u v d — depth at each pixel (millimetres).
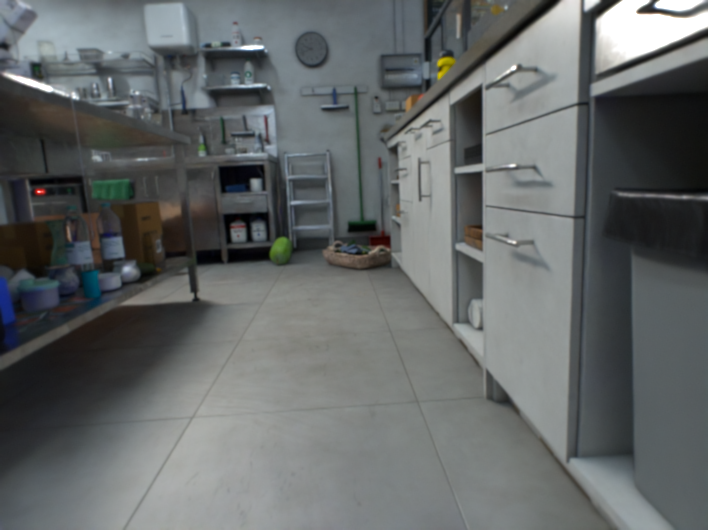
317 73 4022
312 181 4178
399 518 794
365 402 1224
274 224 3641
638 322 633
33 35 3865
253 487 898
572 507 799
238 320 2062
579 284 724
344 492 869
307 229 4061
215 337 1838
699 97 673
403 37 4004
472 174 1432
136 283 1801
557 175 749
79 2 3839
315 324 1942
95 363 1618
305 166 4153
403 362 1483
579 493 833
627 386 747
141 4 3863
